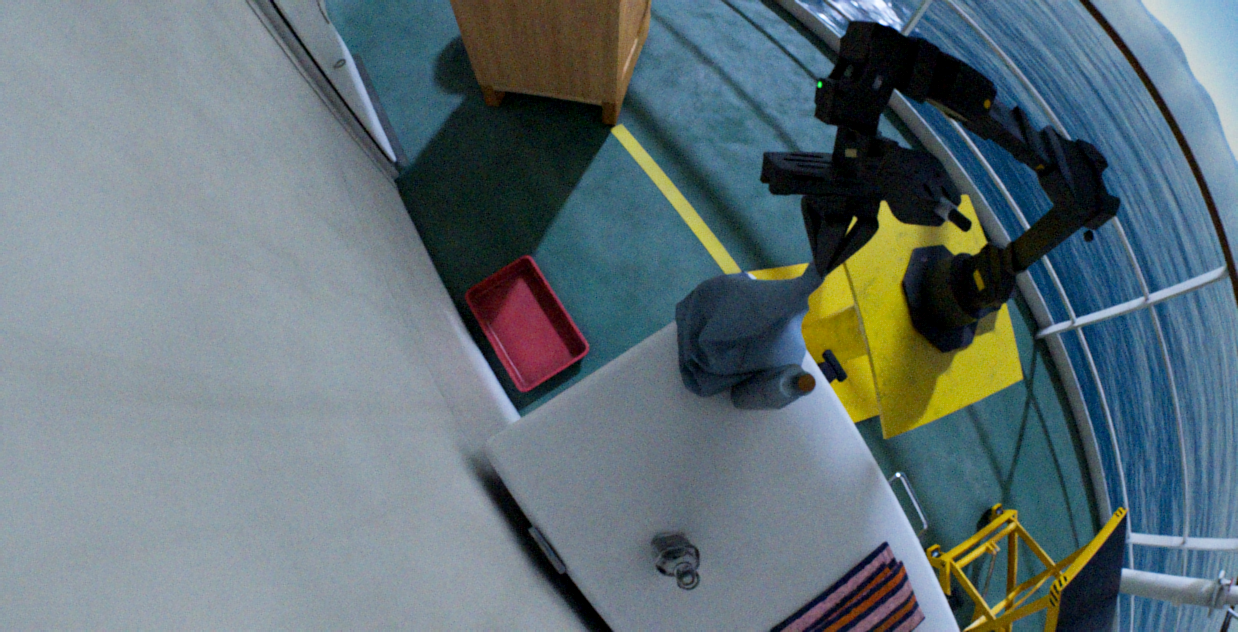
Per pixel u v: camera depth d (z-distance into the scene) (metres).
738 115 1.407
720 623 0.495
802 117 1.420
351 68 1.281
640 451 0.556
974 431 1.144
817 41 1.547
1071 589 0.430
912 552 0.514
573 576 0.514
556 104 1.400
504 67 1.172
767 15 1.576
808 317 1.218
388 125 1.379
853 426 0.569
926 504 1.087
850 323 0.872
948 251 0.642
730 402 0.574
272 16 0.558
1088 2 0.393
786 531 0.529
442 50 1.480
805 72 1.486
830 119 0.260
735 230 1.293
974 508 1.074
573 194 1.311
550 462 0.550
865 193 0.291
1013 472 1.100
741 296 0.495
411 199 1.303
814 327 1.072
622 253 1.266
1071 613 0.411
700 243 1.279
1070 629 0.398
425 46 1.490
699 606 0.502
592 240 1.274
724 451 0.557
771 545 0.525
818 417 0.569
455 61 1.461
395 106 1.405
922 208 0.199
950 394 0.587
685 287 1.245
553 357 1.187
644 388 0.577
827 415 0.570
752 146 1.374
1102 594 0.408
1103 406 0.930
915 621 0.465
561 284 1.240
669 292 1.241
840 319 0.925
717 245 1.278
